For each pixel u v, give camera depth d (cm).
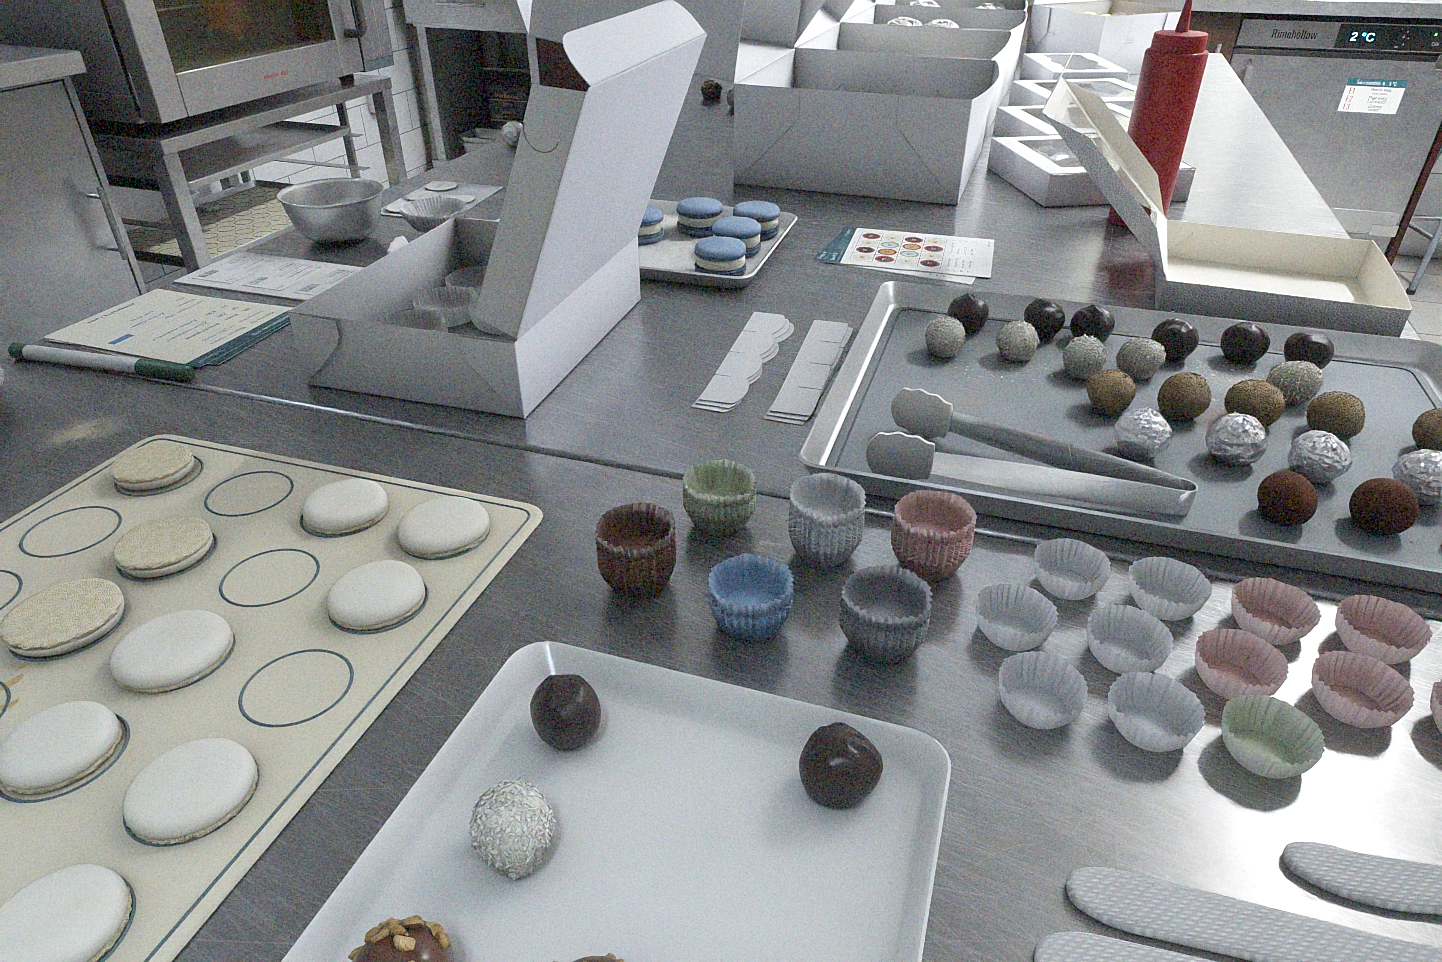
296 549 48.8
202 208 257.6
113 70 190.7
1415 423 56.9
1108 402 59.8
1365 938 31.1
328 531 49.8
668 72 60.6
